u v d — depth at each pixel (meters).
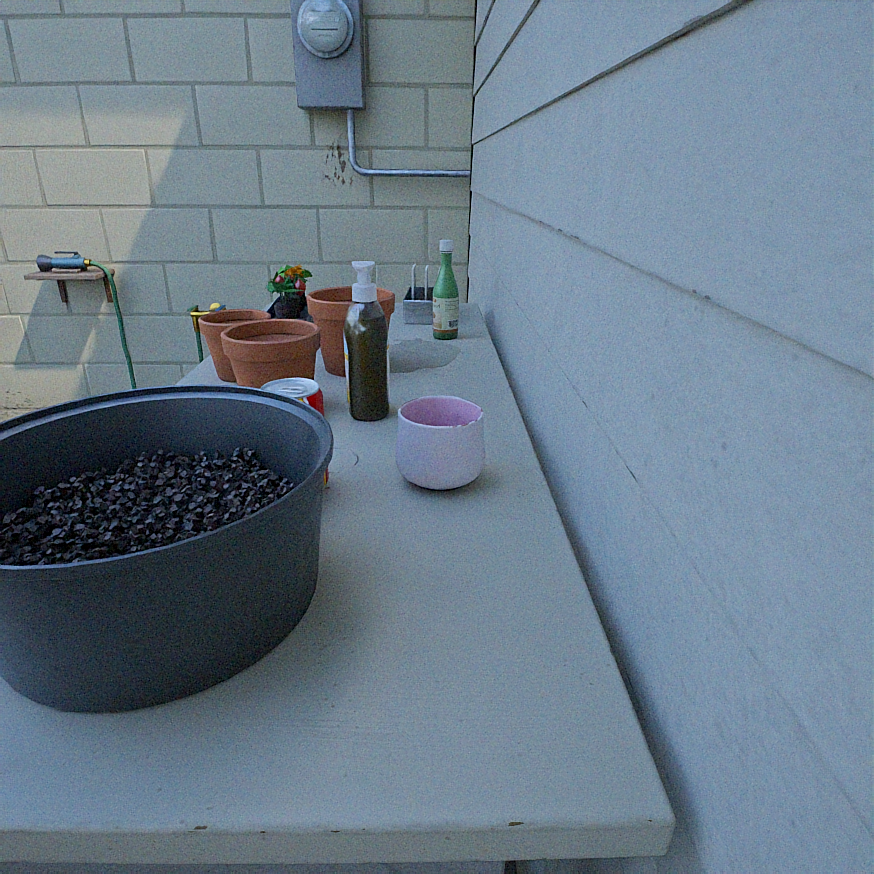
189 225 2.179
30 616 0.336
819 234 0.243
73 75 1.971
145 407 0.563
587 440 0.613
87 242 2.194
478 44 1.883
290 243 2.216
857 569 0.224
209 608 0.373
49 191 2.117
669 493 0.395
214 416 0.575
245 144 2.073
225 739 0.370
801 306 0.253
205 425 0.578
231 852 0.326
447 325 1.234
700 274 0.348
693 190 0.361
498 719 0.387
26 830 0.317
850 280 0.224
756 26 0.296
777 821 0.274
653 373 0.431
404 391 0.958
